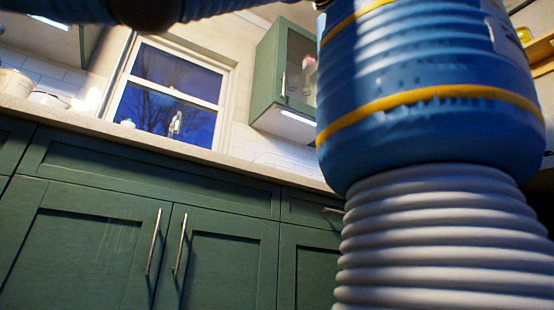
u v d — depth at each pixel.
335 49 0.583
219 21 2.026
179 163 0.897
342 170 0.543
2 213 0.643
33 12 0.404
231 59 1.961
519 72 0.471
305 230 1.055
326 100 0.573
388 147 0.462
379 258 0.427
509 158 0.449
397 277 0.393
